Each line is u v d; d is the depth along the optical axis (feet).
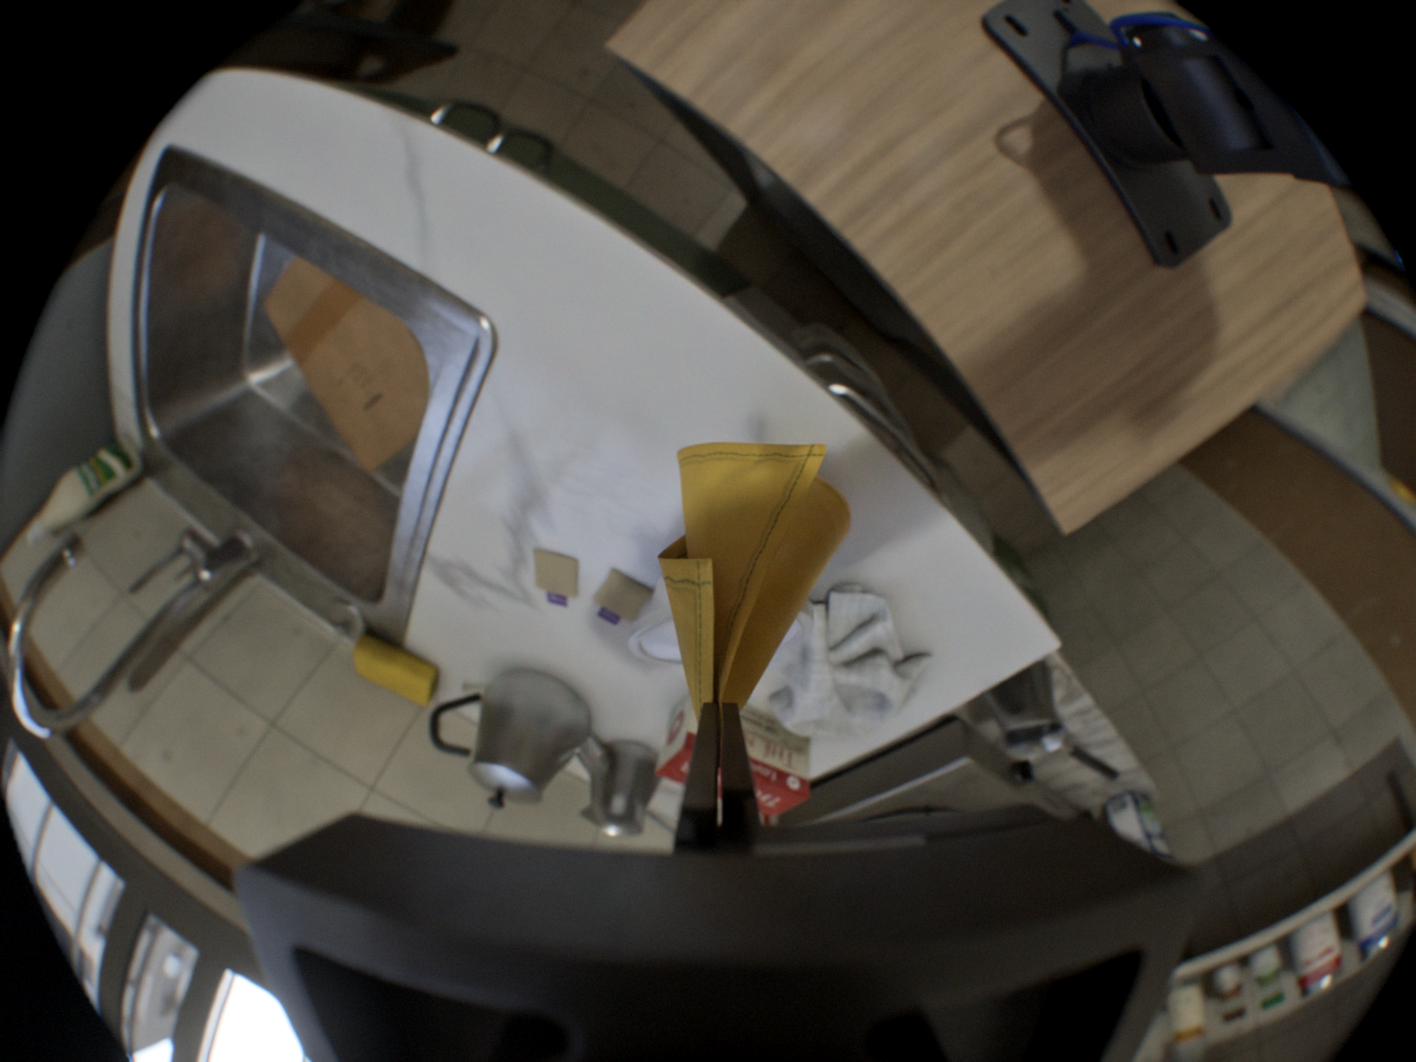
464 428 0.992
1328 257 0.353
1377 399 1.833
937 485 1.288
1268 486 2.226
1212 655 2.259
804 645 1.215
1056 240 0.621
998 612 1.165
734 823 0.204
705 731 0.317
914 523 1.032
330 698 1.545
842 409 0.886
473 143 0.599
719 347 0.833
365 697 1.655
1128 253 0.591
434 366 0.887
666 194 2.645
